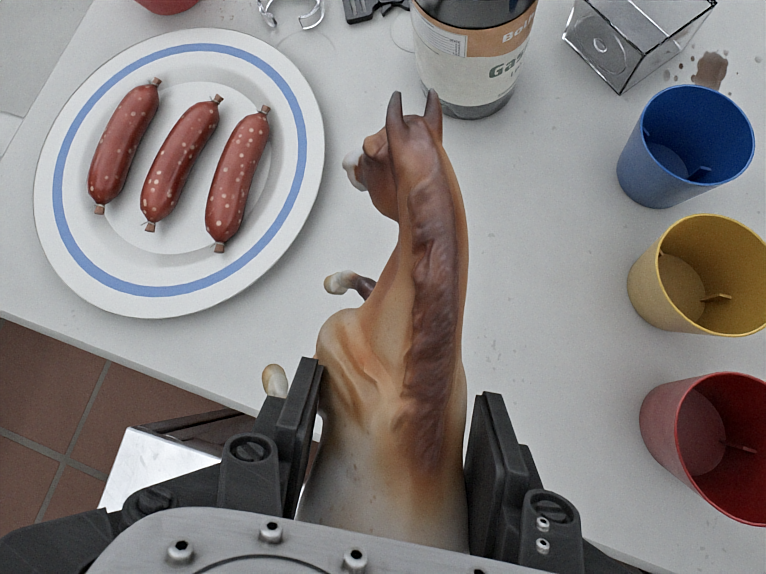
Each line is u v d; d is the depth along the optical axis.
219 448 0.500
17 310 0.507
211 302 0.472
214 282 0.480
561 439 0.422
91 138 0.555
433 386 0.146
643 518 0.398
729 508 0.333
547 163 0.509
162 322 0.489
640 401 0.427
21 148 0.575
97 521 0.114
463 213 0.154
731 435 0.402
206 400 1.117
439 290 0.145
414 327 0.149
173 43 0.585
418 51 0.466
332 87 0.565
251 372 0.464
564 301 0.461
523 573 0.100
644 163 0.418
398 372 0.152
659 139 0.495
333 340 0.175
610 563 0.122
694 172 0.462
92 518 0.114
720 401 0.404
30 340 1.203
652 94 0.525
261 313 0.483
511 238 0.486
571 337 0.449
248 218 0.510
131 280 0.490
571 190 0.497
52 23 1.028
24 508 1.074
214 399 0.463
